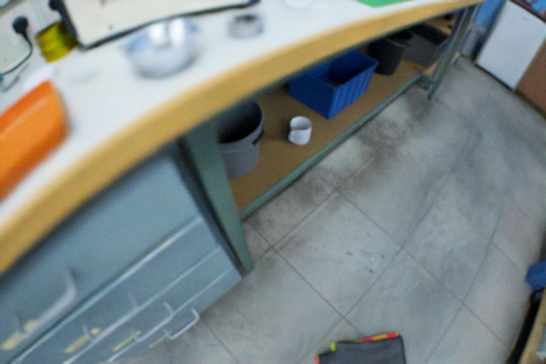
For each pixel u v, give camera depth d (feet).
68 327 0.876
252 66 0.718
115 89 0.659
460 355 2.306
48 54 0.801
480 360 2.205
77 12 0.678
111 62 0.764
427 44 4.668
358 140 4.295
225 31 0.844
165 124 0.636
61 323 0.837
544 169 4.057
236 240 1.930
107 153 0.550
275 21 0.895
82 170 0.518
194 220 1.175
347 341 2.580
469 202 3.599
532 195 3.655
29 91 0.584
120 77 0.696
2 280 0.491
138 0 0.765
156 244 1.101
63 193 0.506
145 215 0.867
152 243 1.012
